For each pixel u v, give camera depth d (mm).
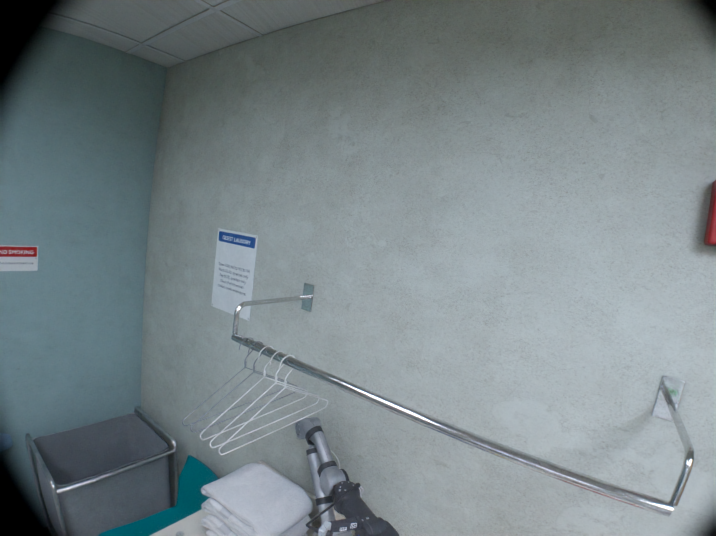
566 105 860
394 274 1133
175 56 1759
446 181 1035
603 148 819
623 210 801
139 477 1636
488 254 975
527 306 923
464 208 1008
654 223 767
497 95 951
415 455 1103
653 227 768
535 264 911
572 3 836
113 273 1877
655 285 768
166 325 1898
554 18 862
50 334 1647
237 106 1544
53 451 1632
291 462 1398
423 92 1068
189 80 1766
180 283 1808
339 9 1212
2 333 1450
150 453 1909
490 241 971
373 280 1175
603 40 804
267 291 1450
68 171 1604
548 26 871
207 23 1381
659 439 759
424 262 1076
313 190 1308
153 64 1831
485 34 961
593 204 836
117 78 1697
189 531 1136
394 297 1134
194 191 1728
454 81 1015
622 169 799
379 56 1149
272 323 1437
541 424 905
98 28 1414
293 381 1380
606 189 819
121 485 1559
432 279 1064
